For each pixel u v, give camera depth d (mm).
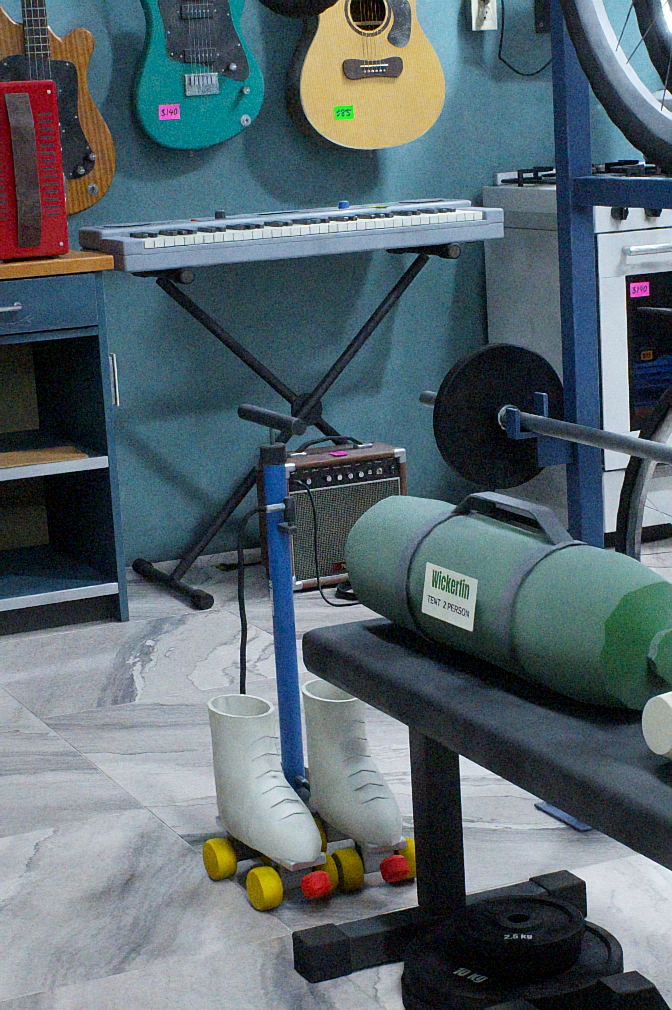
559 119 3057
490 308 5392
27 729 3874
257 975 2729
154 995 2687
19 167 4378
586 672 2240
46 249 4456
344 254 5304
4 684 4188
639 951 2736
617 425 4979
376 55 5051
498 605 2356
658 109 2261
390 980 2690
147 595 4876
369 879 3038
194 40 4919
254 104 5017
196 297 5158
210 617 4633
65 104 4826
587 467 3141
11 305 4406
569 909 2616
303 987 2684
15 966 2804
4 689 4153
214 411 5223
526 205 5156
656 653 2190
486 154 5427
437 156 5370
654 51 3392
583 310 3097
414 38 5088
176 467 5204
